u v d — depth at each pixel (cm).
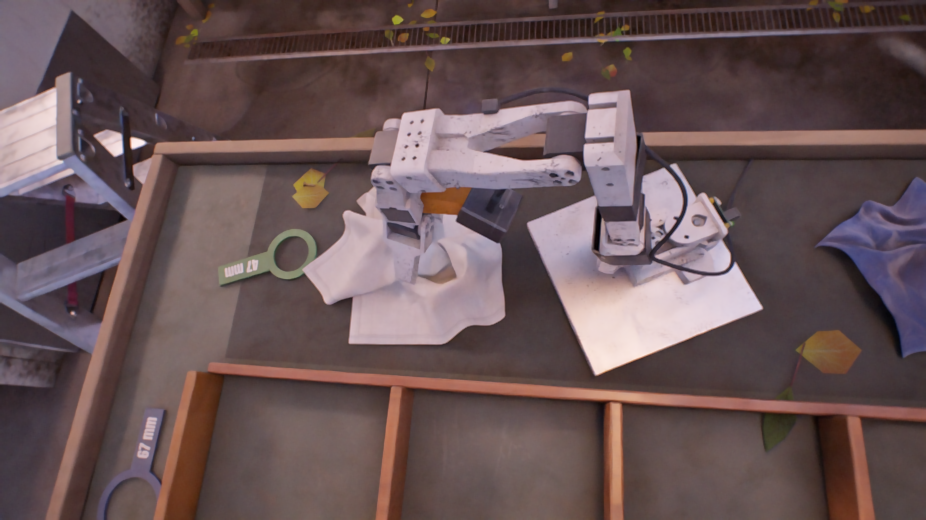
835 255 50.6
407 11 187.4
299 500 51.2
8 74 137.4
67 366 161.5
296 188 63.3
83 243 110.5
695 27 165.1
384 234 45.8
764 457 45.8
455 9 183.9
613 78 163.8
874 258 47.1
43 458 152.4
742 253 52.1
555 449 48.9
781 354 48.4
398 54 181.3
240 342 57.9
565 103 31.8
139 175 145.1
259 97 185.3
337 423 53.1
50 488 148.9
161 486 48.7
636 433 48.2
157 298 61.6
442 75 175.1
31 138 92.8
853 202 52.0
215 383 55.1
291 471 52.3
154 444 55.2
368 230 55.9
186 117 188.0
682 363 49.6
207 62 195.3
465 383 49.6
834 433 43.0
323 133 175.2
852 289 49.3
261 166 65.6
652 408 48.7
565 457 48.6
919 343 45.6
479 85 171.2
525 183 32.7
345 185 62.5
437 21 183.4
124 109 106.6
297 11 196.6
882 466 44.1
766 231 52.5
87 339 123.9
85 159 90.1
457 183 35.1
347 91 179.5
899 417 42.7
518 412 50.6
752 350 49.0
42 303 114.9
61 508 52.2
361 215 57.6
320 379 52.1
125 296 60.1
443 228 58.2
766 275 51.0
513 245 56.5
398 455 47.5
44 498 148.1
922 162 52.2
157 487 53.5
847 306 48.8
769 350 48.7
